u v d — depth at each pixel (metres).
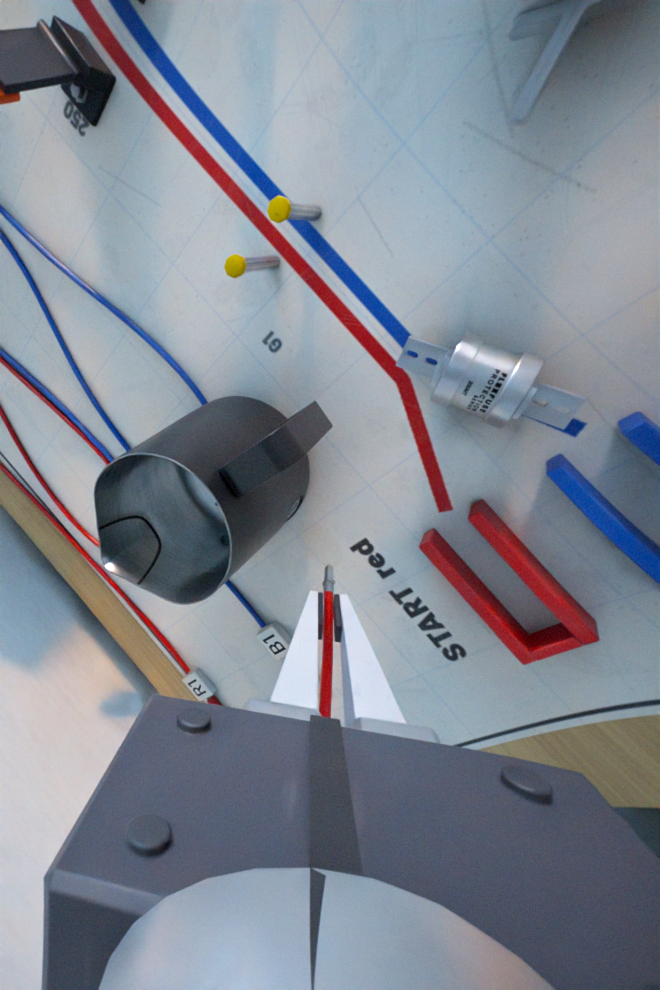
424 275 0.230
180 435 0.234
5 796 0.350
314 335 0.262
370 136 0.222
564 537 0.242
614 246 0.202
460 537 0.264
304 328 0.263
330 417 0.273
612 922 0.069
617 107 0.193
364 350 0.253
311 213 0.230
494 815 0.081
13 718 0.378
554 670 0.266
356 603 0.306
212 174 0.257
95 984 0.068
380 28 0.211
